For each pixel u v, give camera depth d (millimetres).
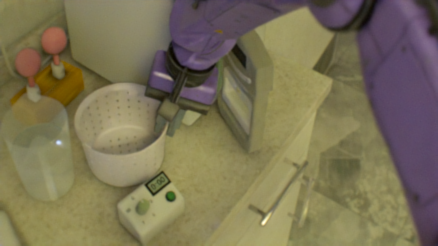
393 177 1973
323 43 2176
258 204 976
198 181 833
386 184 1949
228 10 550
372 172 1995
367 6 332
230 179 837
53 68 935
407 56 306
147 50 864
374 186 1943
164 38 822
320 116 2225
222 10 557
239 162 863
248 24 580
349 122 2198
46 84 928
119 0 846
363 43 346
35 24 1032
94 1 891
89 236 753
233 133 911
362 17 339
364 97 2313
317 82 1010
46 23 1041
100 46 945
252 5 520
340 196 1913
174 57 714
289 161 1000
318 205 1884
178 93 688
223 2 544
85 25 944
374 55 337
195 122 930
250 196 842
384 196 1906
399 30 311
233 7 538
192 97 745
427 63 292
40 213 779
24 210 782
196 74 705
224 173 846
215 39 655
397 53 314
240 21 575
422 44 295
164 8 788
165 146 887
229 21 583
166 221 763
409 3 307
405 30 306
